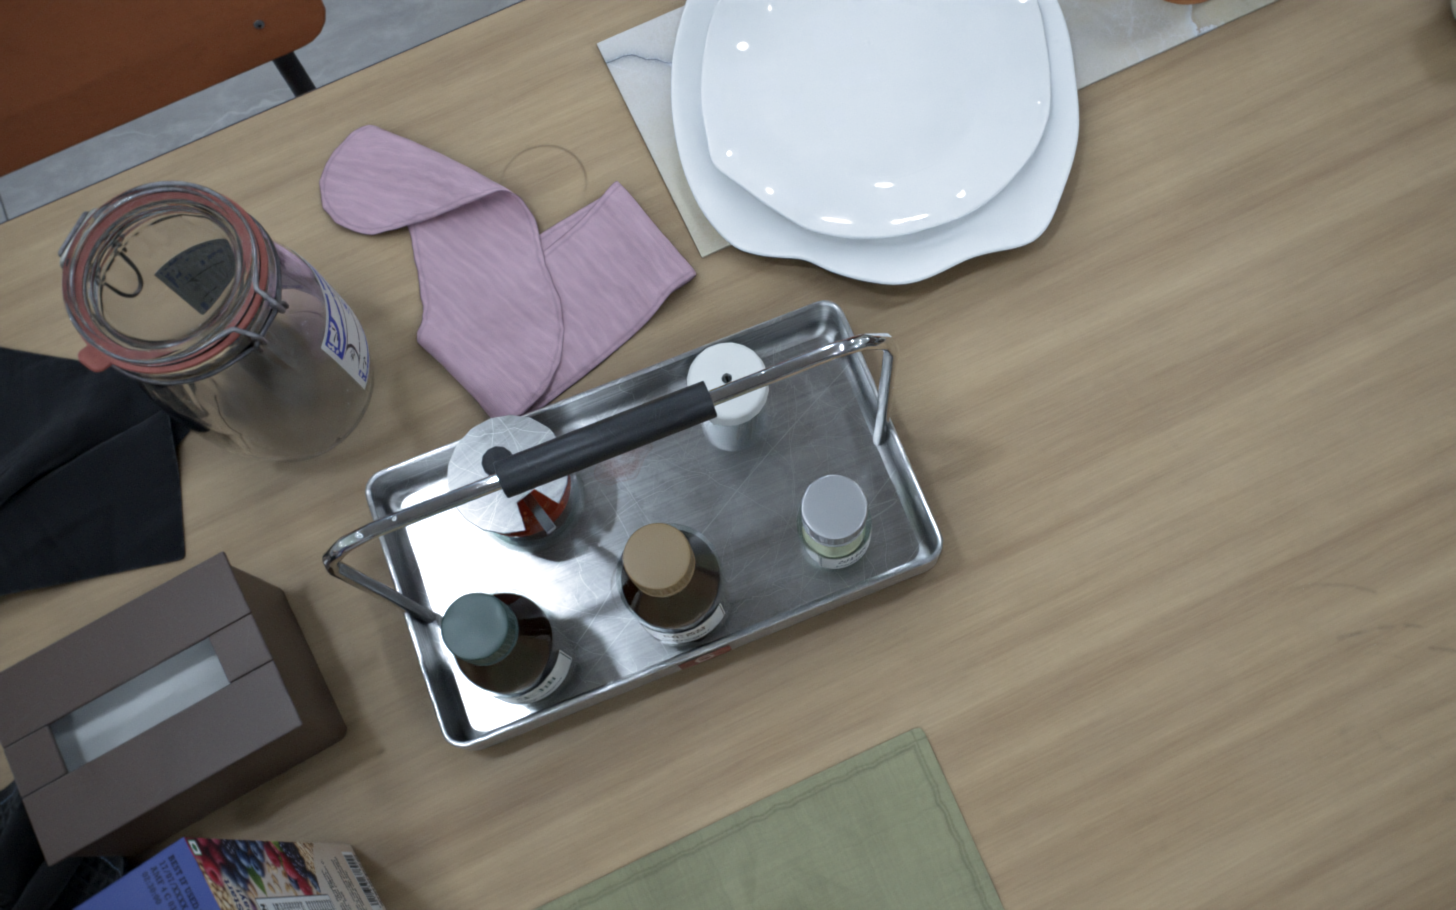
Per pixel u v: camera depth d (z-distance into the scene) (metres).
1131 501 0.786
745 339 0.793
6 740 0.697
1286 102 0.850
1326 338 0.807
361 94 0.884
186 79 1.006
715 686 0.768
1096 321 0.817
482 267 0.842
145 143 1.737
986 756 0.751
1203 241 0.828
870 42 0.858
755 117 0.849
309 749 0.749
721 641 0.739
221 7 0.972
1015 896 0.730
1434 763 0.738
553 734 0.765
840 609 0.777
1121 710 0.754
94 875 0.753
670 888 0.739
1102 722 0.753
